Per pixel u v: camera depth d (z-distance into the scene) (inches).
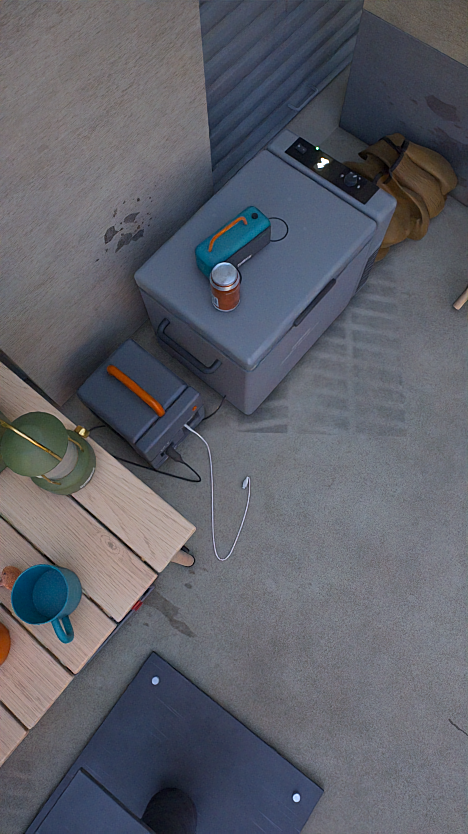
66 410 64.70
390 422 63.56
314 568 58.67
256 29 59.94
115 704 54.45
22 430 28.33
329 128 77.00
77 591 30.98
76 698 55.18
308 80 76.00
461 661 55.62
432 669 55.44
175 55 42.87
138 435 55.08
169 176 52.56
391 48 62.56
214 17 53.50
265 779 52.22
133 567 32.43
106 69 38.39
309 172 54.75
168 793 50.84
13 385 36.14
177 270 51.31
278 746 53.56
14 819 52.06
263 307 49.95
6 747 29.63
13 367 62.82
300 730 53.96
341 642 56.37
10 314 46.98
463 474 61.53
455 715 54.13
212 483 61.59
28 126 36.28
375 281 69.33
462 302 66.55
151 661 55.58
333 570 58.58
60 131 38.66
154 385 56.63
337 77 79.87
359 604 57.47
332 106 78.21
